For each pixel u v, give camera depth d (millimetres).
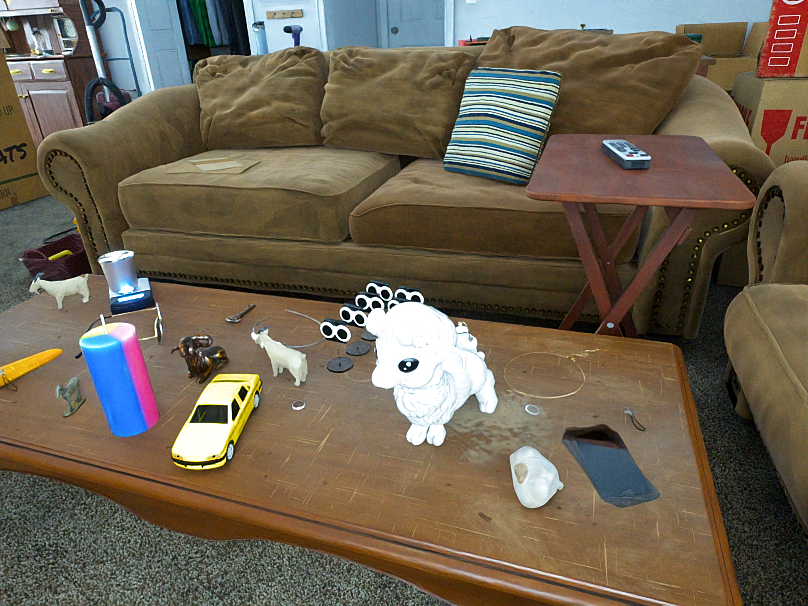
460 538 595
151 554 1052
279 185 1757
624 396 812
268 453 730
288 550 1046
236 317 1079
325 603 946
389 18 5059
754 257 1228
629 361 896
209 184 1820
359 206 1718
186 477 696
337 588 971
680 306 1504
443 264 1673
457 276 1680
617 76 1656
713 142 1328
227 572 1014
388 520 621
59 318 1122
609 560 564
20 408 844
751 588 939
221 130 2269
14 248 2720
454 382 714
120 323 765
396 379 622
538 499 607
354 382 872
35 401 860
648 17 3425
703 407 1386
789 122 1731
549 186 935
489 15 3683
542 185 942
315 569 1005
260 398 843
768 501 1107
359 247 1768
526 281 1619
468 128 1799
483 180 1797
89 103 2564
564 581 547
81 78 4453
